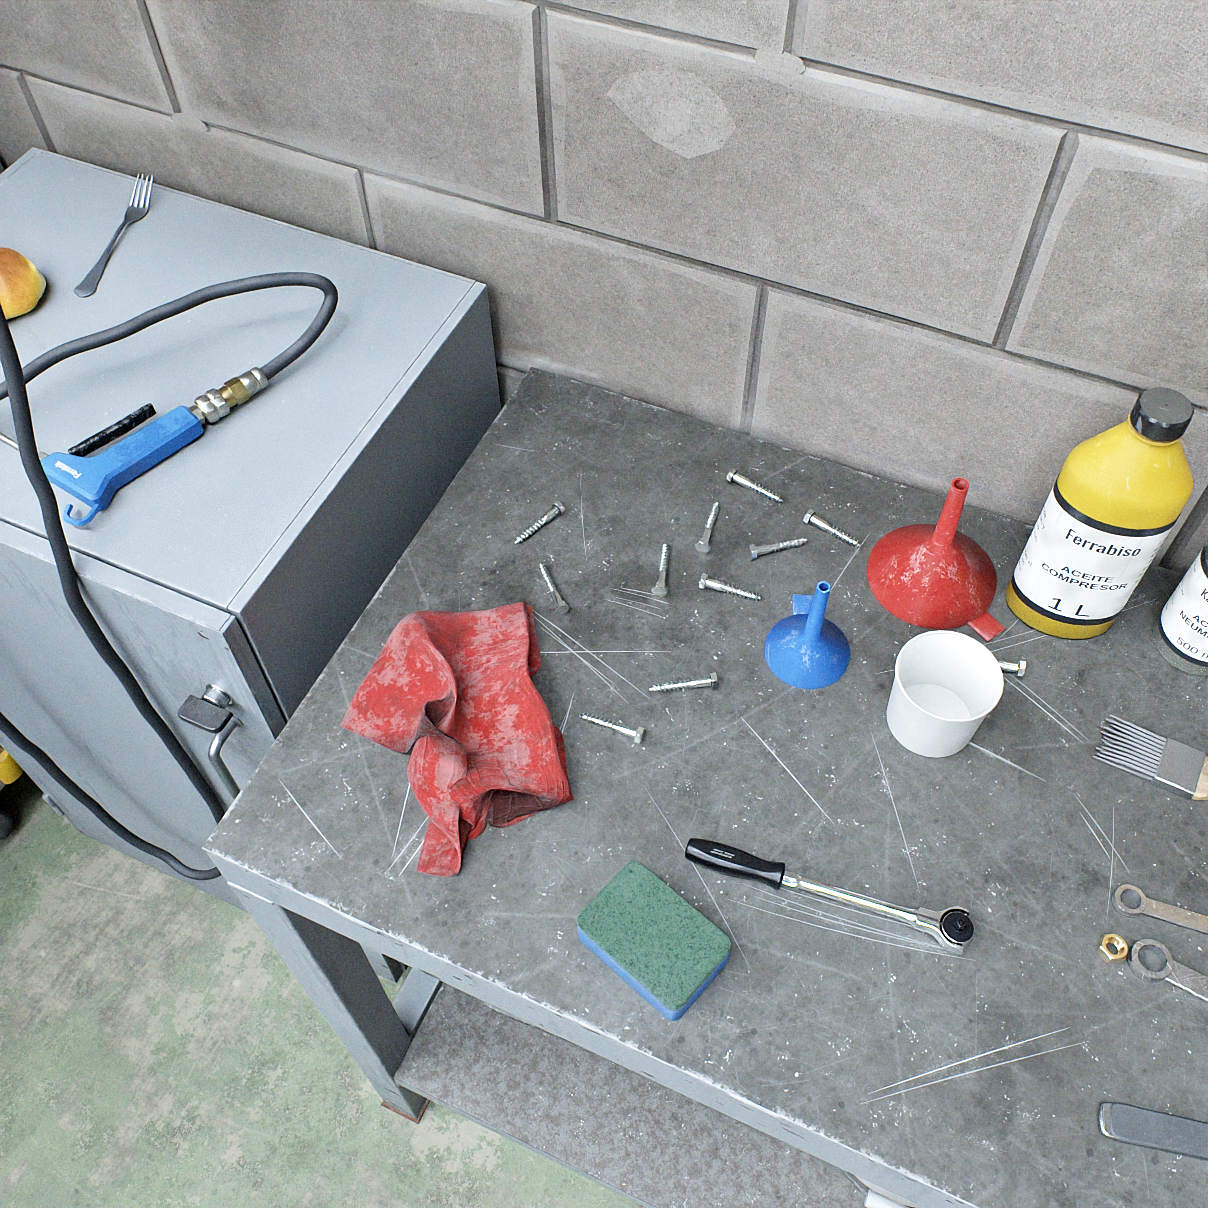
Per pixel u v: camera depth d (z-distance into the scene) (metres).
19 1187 1.553
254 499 0.978
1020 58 0.780
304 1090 1.618
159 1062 1.641
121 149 1.234
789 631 0.981
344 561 1.047
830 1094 0.795
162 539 0.955
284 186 1.172
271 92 1.083
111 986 1.701
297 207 1.188
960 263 0.917
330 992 1.137
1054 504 0.904
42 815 1.854
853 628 1.006
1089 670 0.980
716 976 0.841
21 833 1.837
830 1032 0.818
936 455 1.081
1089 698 0.965
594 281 1.095
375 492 1.057
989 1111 0.788
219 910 1.763
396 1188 1.547
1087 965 0.842
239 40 1.051
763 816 0.910
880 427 1.084
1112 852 0.890
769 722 0.956
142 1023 1.671
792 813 0.911
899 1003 0.828
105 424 1.028
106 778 1.420
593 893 0.876
